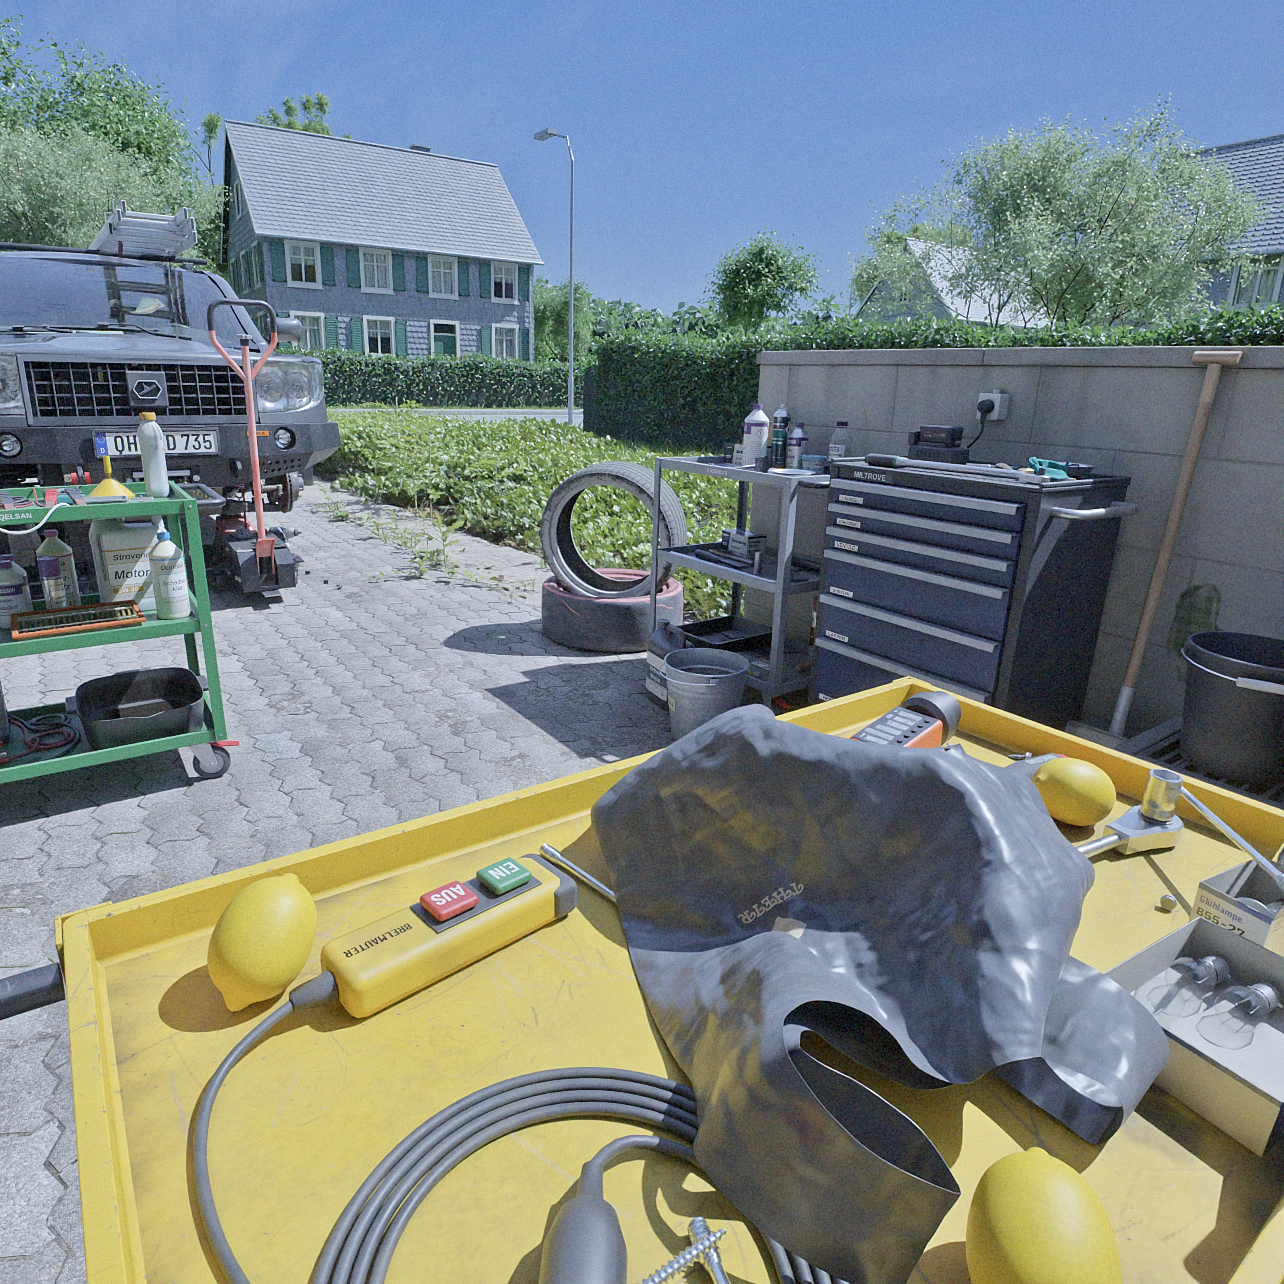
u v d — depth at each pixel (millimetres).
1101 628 2276
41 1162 1150
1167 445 2067
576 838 625
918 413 2654
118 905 477
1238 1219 338
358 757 2463
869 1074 413
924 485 2119
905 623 2186
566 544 3864
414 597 4291
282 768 2375
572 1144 370
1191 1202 346
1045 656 2084
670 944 498
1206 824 666
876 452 2813
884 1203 299
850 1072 415
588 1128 379
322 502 7473
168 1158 355
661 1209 341
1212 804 662
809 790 484
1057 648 2112
